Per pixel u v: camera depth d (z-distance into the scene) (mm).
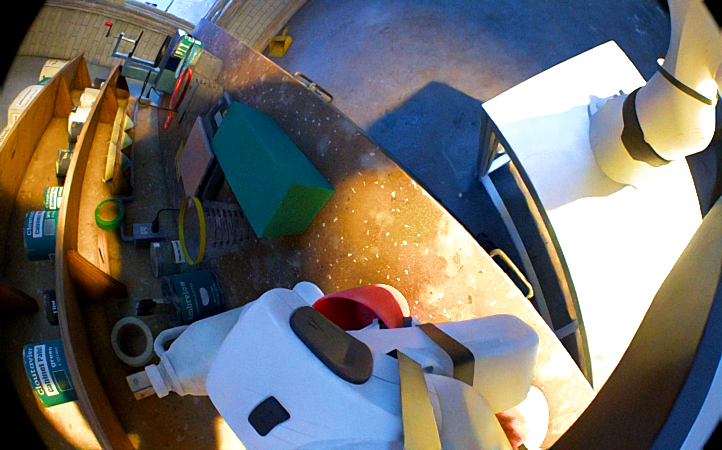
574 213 294
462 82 1044
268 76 388
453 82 1064
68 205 167
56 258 108
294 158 299
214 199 469
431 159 1141
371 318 297
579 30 670
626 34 474
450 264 262
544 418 172
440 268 267
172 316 398
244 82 426
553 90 291
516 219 978
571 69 265
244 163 279
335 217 324
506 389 97
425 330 154
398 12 1157
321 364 52
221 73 486
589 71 247
